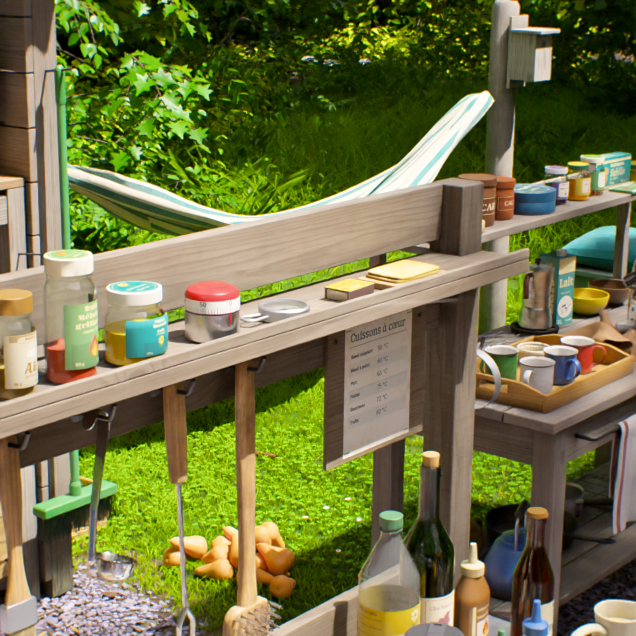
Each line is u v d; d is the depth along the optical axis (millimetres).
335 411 2016
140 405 1735
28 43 3916
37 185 4023
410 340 2122
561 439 3540
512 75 6575
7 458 1546
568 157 11560
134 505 4967
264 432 5722
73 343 1520
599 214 9412
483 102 6474
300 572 4501
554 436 3519
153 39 16925
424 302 1947
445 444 2222
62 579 4351
